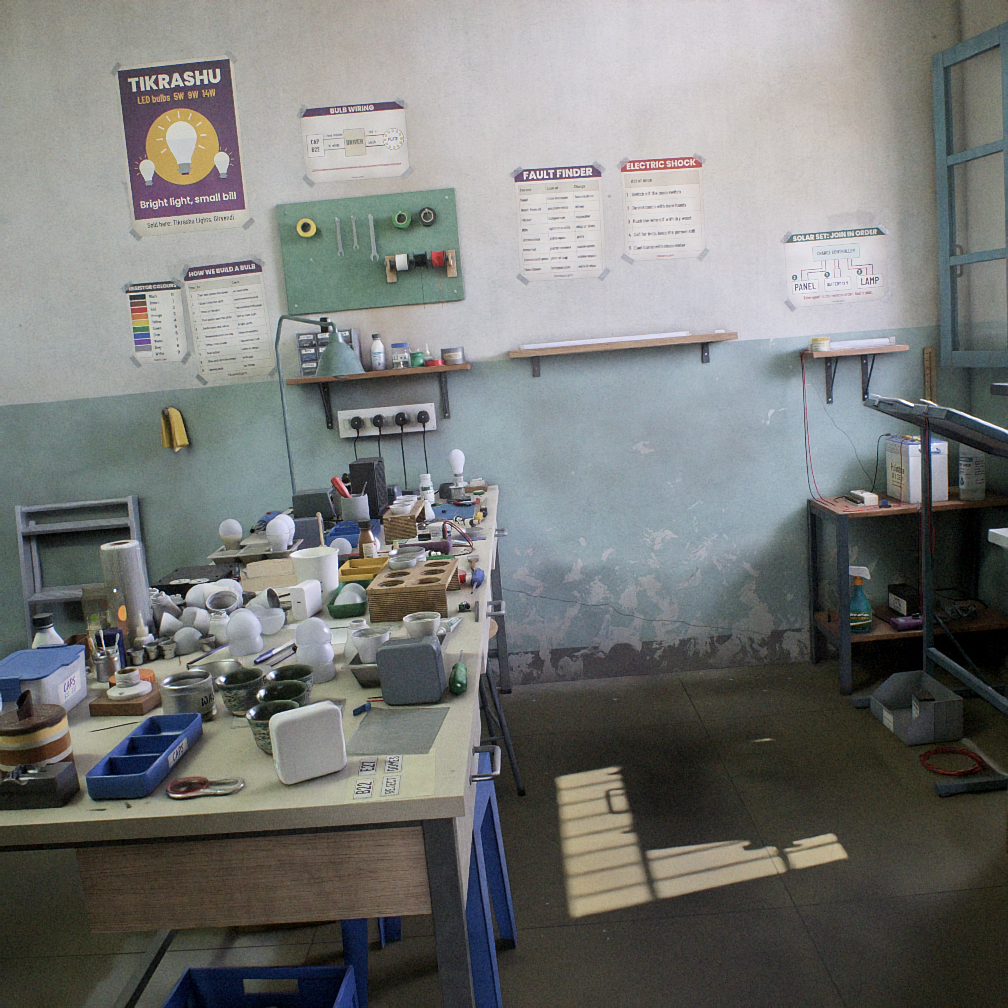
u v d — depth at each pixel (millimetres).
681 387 3348
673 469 3395
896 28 3149
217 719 1292
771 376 3340
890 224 3254
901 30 3150
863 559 3444
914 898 1988
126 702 1331
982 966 1749
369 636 1397
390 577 1906
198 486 3413
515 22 3155
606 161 3226
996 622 3123
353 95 3195
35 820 1023
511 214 3256
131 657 1570
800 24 3150
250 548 2395
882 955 1814
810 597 3429
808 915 1968
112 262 3287
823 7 3140
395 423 3330
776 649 3500
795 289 3291
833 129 3204
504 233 3267
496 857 1944
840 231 3258
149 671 1484
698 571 3454
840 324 3310
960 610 3193
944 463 3085
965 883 2021
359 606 1757
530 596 3472
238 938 2061
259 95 3196
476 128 3211
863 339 3317
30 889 2326
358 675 1369
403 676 1278
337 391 3356
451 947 1066
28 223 3266
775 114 3198
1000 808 2318
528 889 2166
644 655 3505
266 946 2024
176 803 1041
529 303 3304
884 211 3247
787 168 3226
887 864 2127
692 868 2191
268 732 1138
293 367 3343
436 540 2265
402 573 1832
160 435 3384
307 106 3201
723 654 3503
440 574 1776
